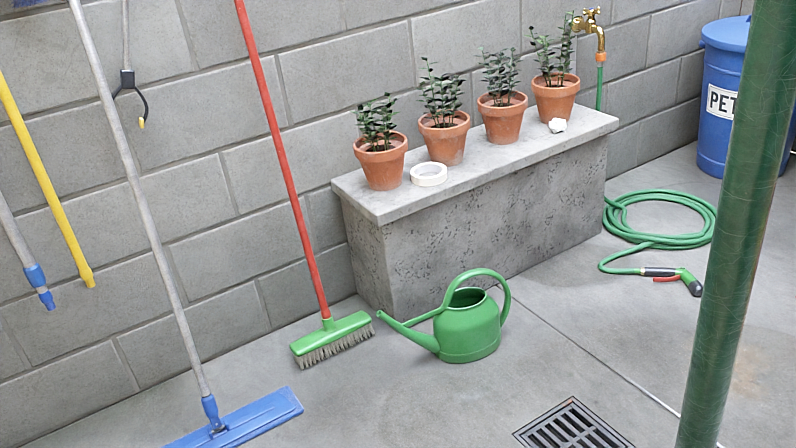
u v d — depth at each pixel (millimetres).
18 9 1316
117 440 1686
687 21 2451
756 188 545
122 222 1609
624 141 2545
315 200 1887
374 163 1716
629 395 1630
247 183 1748
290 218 1866
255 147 1717
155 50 1486
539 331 1869
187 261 1748
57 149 1462
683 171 2582
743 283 598
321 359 1851
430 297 1933
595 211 2196
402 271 1828
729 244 581
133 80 1445
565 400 1641
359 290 2080
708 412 690
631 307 1915
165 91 1536
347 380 1782
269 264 1892
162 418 1735
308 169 1831
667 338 1788
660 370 1690
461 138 1820
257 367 1867
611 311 1909
